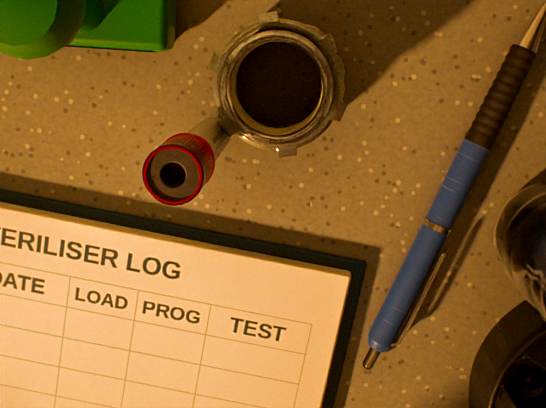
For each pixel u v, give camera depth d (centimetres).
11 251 25.6
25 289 25.9
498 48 23.8
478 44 23.8
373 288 26.0
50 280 25.8
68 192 25.7
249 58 24.3
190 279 25.5
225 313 25.7
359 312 26.2
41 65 24.7
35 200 25.6
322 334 25.7
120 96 24.8
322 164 25.0
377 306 26.1
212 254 25.2
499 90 23.2
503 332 25.2
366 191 25.1
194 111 24.8
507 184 24.8
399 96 24.3
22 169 25.6
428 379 26.7
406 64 24.0
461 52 23.8
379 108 24.4
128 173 25.4
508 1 23.4
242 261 25.2
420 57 24.0
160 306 25.8
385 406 27.1
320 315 25.5
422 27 23.7
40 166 25.5
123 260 25.4
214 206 25.5
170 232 25.7
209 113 24.8
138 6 22.1
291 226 25.6
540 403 23.5
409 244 25.5
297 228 25.6
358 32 23.9
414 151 24.7
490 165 24.7
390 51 24.0
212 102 24.7
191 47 24.3
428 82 24.1
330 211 25.4
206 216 25.7
